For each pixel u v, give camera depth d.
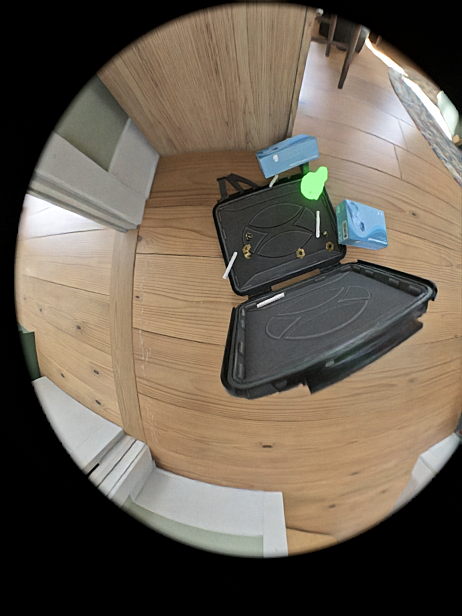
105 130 0.265
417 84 0.539
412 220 0.503
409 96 0.528
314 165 0.510
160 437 0.478
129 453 0.394
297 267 0.479
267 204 0.490
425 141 0.520
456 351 0.481
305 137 0.393
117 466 0.316
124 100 0.247
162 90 0.257
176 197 0.509
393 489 0.451
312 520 0.452
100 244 0.506
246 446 0.477
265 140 0.460
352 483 0.459
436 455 0.399
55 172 0.161
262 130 0.419
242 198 0.485
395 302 0.244
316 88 0.528
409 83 0.537
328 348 0.217
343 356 0.178
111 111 0.258
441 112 0.513
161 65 0.193
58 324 0.495
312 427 0.479
